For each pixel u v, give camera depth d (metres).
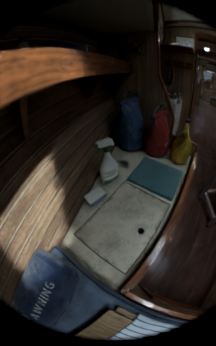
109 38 0.562
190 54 0.542
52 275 0.207
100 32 0.443
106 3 0.134
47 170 0.420
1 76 0.073
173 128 0.861
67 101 0.470
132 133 0.783
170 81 0.813
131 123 0.740
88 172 0.677
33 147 0.353
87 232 0.497
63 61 0.159
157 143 0.737
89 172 0.686
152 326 0.107
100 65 0.289
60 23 0.224
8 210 0.263
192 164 0.681
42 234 0.380
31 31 0.154
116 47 0.548
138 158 0.832
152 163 0.771
